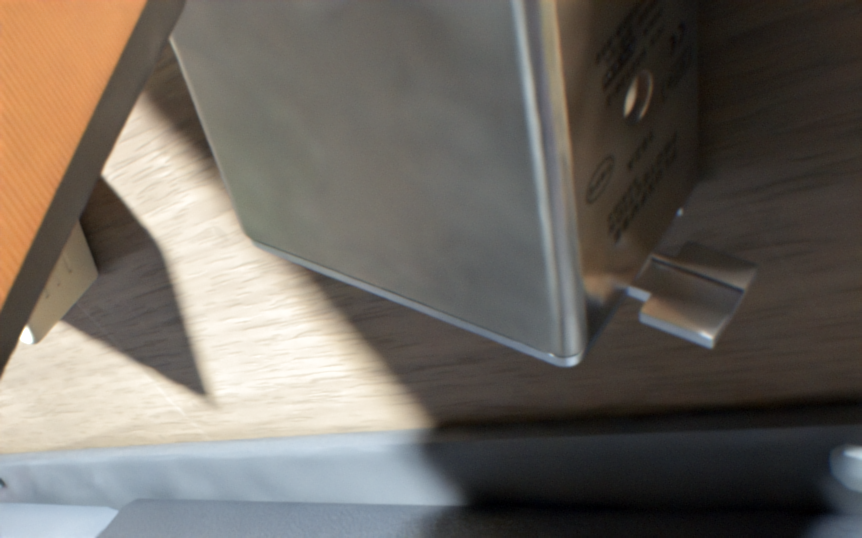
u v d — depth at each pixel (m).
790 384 0.160
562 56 0.105
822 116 0.125
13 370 0.357
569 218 0.119
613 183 0.123
